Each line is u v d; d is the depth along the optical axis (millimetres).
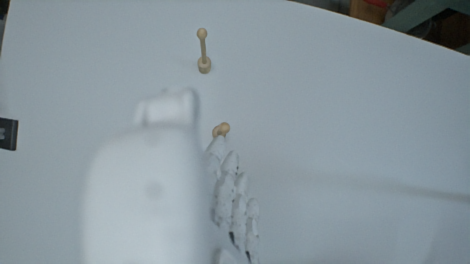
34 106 329
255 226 154
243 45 304
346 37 293
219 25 302
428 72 290
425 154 305
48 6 309
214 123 319
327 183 320
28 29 315
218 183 141
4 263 368
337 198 321
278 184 324
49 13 311
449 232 317
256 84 309
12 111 332
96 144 331
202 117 319
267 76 307
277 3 293
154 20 305
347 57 296
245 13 298
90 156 334
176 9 302
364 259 330
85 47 315
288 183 323
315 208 325
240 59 306
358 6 592
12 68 324
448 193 310
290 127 314
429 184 310
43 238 356
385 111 302
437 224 317
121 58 314
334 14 290
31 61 321
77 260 356
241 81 310
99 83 320
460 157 302
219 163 143
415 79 293
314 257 334
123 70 316
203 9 300
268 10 295
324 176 319
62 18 311
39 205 349
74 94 324
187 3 300
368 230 324
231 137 320
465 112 293
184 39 307
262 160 321
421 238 321
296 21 295
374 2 522
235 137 320
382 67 295
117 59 315
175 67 312
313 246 332
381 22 593
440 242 320
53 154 337
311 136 313
